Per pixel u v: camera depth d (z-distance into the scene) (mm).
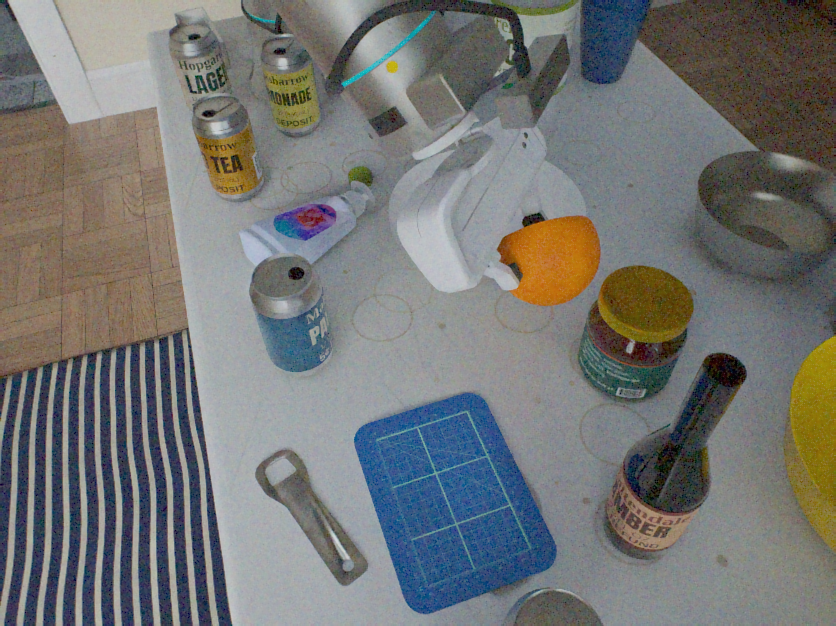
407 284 755
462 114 480
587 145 908
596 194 844
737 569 545
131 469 1431
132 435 1484
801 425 597
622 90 990
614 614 525
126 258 1849
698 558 551
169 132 954
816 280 742
